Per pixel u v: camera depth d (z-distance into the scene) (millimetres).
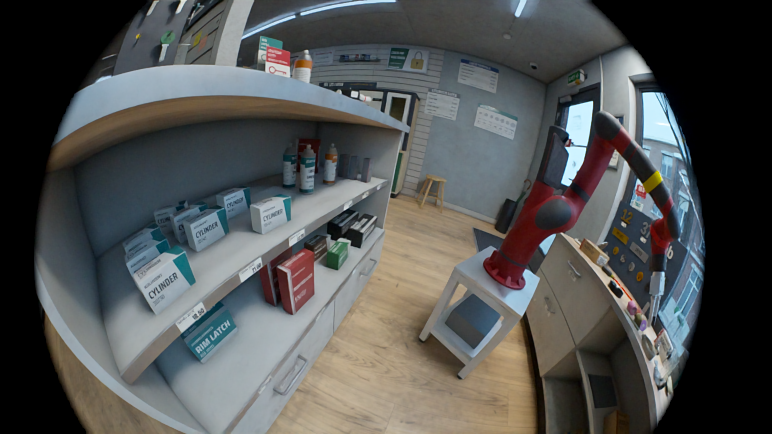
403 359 864
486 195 2646
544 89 1492
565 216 450
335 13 1198
